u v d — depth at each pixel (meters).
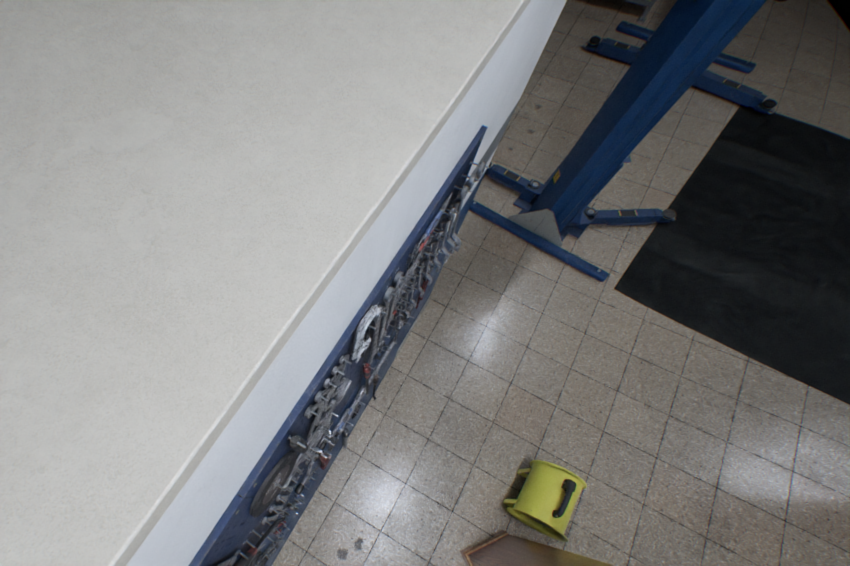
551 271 3.200
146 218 0.429
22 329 0.376
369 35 0.553
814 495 2.542
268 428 0.621
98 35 0.547
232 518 0.649
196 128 0.483
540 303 3.083
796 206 3.409
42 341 0.371
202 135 0.479
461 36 0.549
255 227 0.423
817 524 2.479
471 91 0.686
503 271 3.201
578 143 2.744
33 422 0.341
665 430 2.691
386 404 2.768
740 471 2.592
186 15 0.567
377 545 2.419
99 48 0.538
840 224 3.330
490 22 0.559
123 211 0.433
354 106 0.498
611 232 3.349
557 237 3.190
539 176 3.604
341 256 0.415
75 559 0.300
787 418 2.726
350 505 2.510
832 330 2.970
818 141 3.681
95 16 0.562
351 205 0.435
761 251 3.244
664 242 3.295
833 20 4.377
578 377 2.841
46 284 0.396
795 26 4.312
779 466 2.606
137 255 0.410
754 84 3.988
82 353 0.366
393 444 2.659
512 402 2.770
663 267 3.200
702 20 1.908
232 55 0.536
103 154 0.465
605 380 2.832
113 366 0.361
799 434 2.685
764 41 4.224
